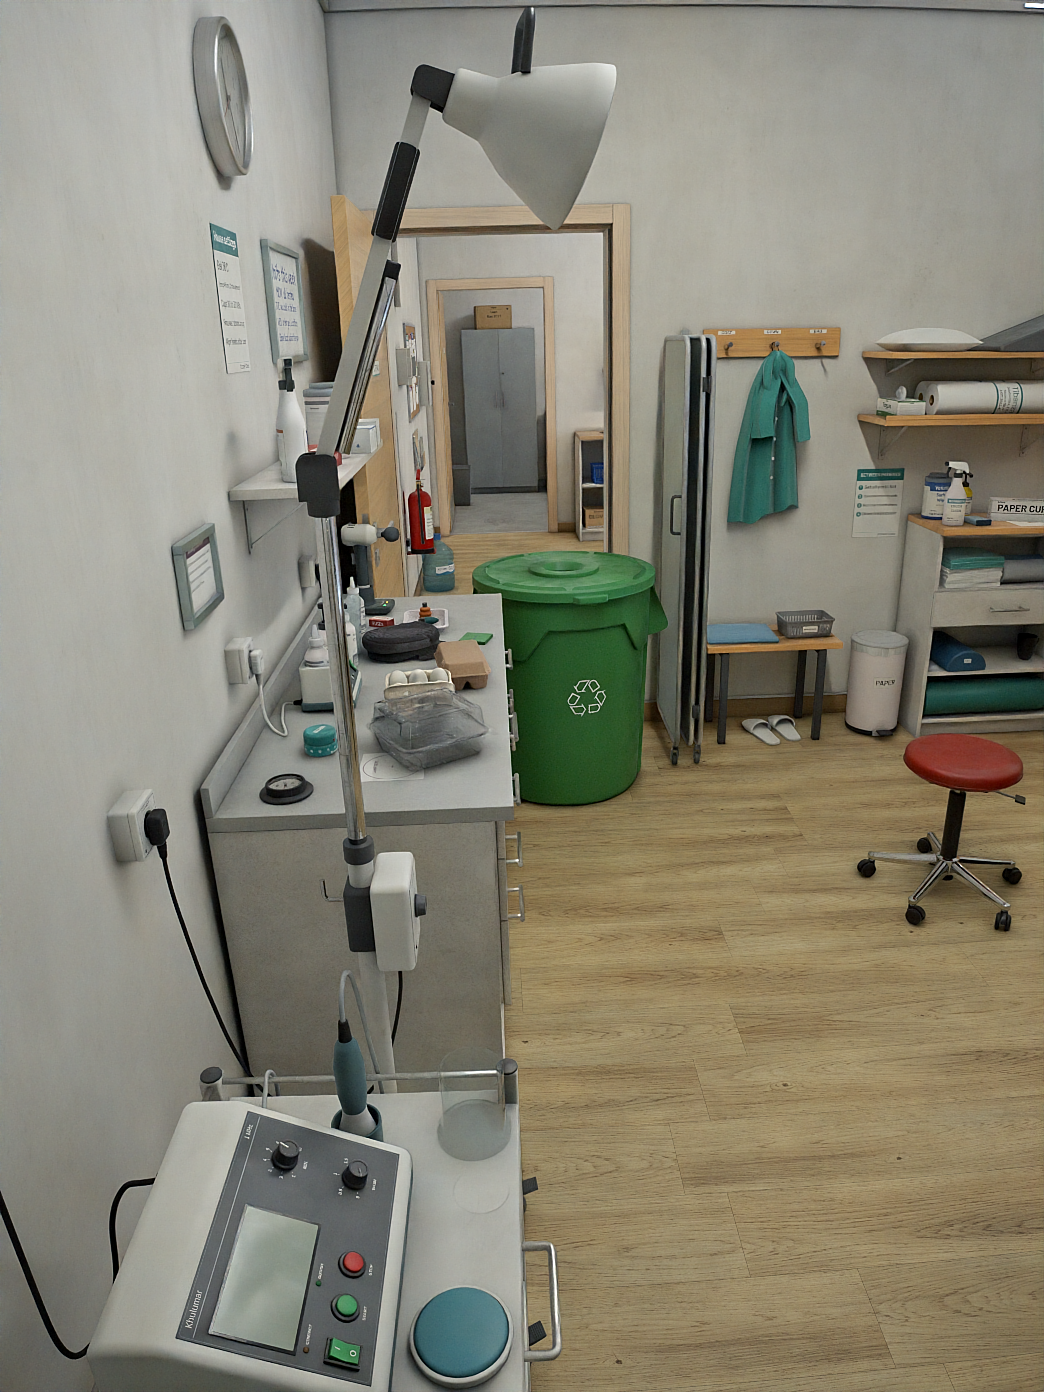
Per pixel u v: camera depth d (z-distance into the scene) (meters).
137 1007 1.363
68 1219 1.106
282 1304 0.798
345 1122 1.030
